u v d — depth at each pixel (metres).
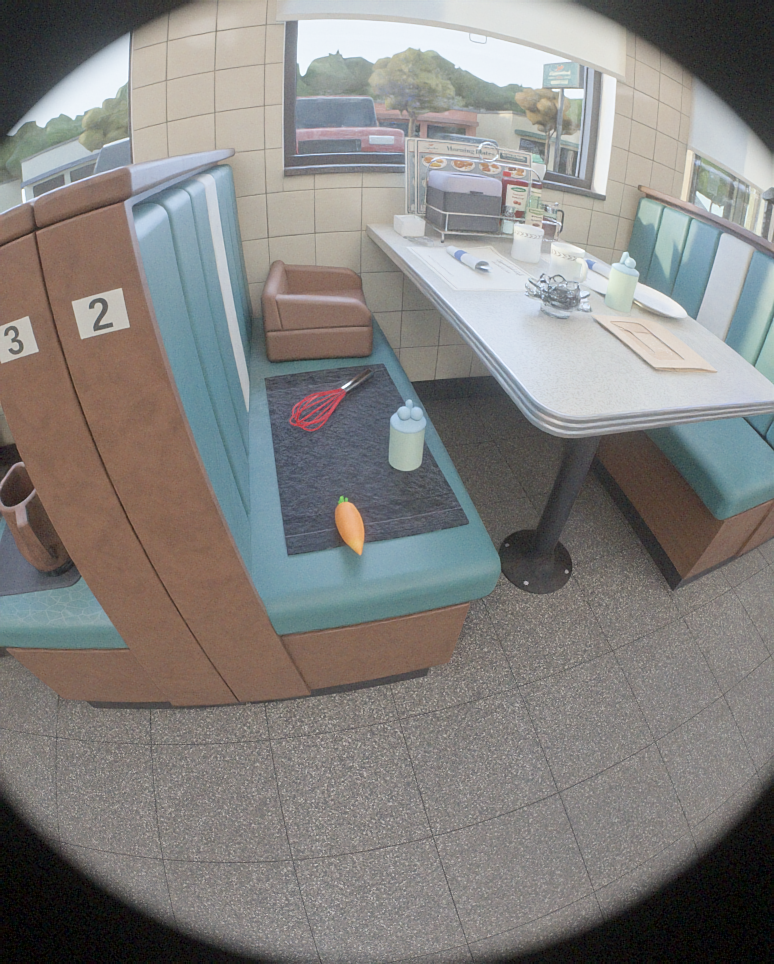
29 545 0.566
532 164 1.286
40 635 0.577
